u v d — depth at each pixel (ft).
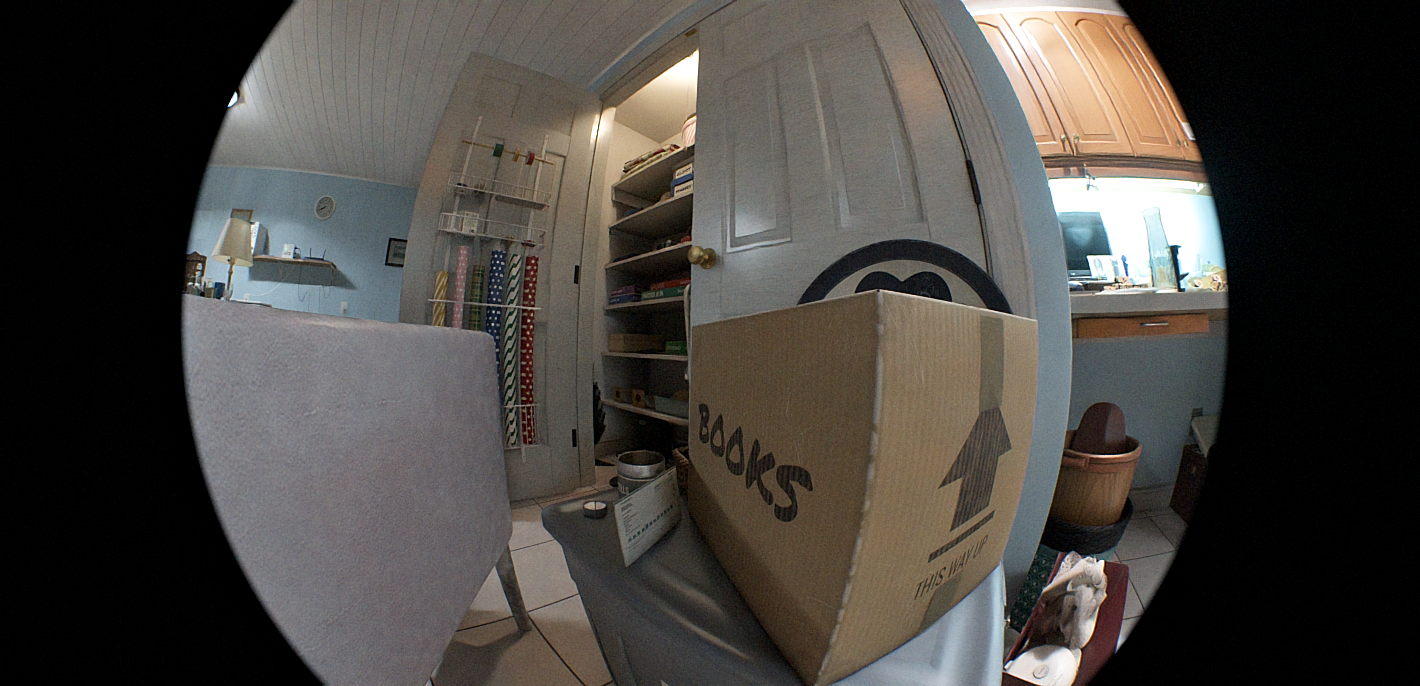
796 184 2.489
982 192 1.534
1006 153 1.371
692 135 5.334
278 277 4.302
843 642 0.469
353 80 2.904
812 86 2.375
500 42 3.746
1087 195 2.203
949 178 1.703
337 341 0.566
